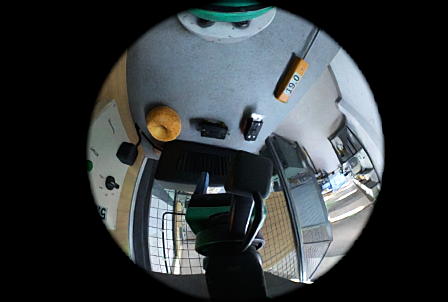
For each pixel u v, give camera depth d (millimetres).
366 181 1009
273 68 142
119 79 60
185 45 85
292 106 222
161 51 77
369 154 695
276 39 88
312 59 106
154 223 427
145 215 250
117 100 82
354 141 1356
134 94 119
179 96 168
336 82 643
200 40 85
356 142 1237
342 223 1491
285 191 769
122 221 97
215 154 297
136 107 146
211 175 249
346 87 515
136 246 125
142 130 207
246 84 172
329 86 785
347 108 764
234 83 168
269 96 198
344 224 1335
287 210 676
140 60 68
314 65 117
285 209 675
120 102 94
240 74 153
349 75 310
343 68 318
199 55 109
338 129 1634
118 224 76
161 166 197
